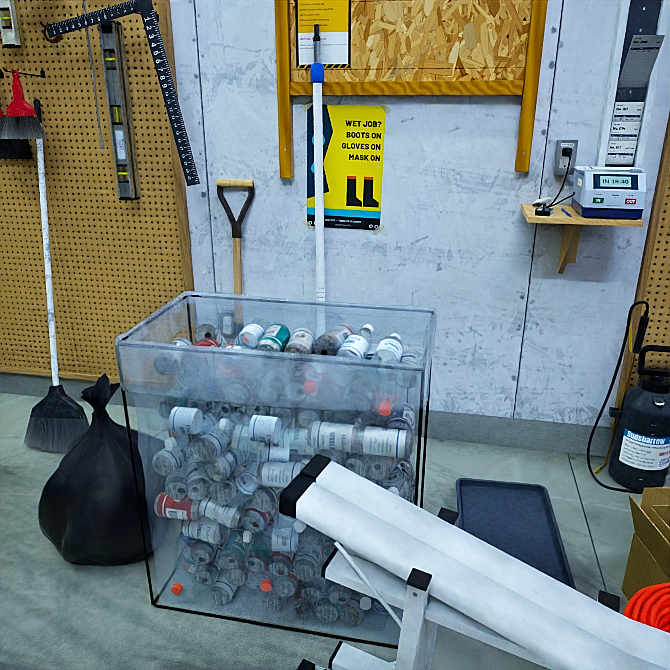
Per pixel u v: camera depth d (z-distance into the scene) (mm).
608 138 1936
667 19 1794
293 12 2026
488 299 2247
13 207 2492
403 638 1050
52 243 2514
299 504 1094
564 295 2185
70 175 2389
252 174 2264
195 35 2132
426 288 2281
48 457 2364
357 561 1150
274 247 2348
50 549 1878
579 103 1960
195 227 2387
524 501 2099
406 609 1025
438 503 2093
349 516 1097
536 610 1017
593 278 2143
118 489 1721
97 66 2215
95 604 1673
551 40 1914
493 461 2338
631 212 1796
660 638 1020
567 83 1948
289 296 2407
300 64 2078
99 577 1768
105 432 1798
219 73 2160
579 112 1970
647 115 1891
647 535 1548
